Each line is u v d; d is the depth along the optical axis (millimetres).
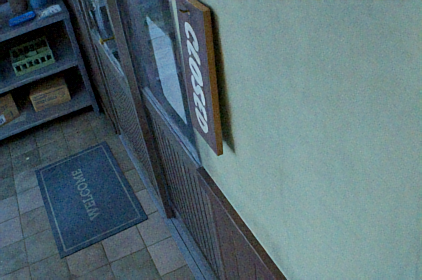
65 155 2814
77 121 3104
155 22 1249
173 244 2149
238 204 872
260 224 789
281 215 674
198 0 657
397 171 371
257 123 627
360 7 336
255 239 843
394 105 344
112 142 2856
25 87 3248
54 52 2985
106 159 2720
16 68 2884
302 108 489
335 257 549
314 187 534
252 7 506
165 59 1300
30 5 2848
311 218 575
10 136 3077
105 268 2080
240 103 659
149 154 2001
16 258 2183
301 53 447
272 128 585
